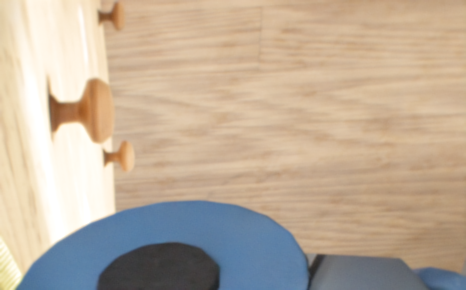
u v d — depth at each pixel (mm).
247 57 1685
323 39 1669
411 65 1734
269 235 82
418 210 2054
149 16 1598
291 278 78
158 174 1895
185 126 1800
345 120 1827
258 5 1601
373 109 1811
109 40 1629
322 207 2017
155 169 1883
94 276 81
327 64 1714
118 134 1800
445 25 1670
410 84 1770
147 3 1578
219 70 1702
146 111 1762
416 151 1911
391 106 1809
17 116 374
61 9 719
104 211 1142
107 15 1317
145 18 1601
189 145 1840
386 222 2075
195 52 1666
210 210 86
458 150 1920
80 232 86
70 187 689
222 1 1588
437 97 1802
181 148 1844
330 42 1676
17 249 436
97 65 1222
